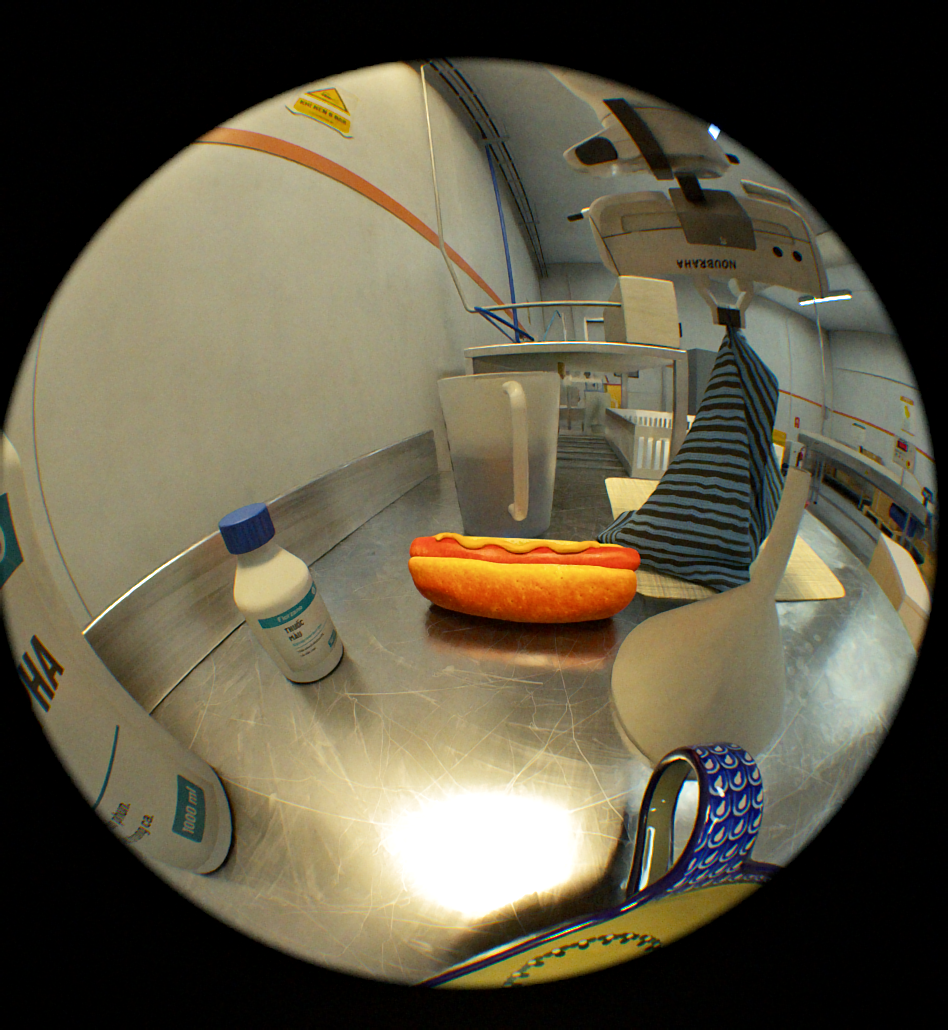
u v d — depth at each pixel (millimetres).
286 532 238
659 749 82
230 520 111
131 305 72
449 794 88
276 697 131
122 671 76
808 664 80
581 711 119
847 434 1785
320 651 144
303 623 133
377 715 127
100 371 72
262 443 275
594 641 160
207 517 218
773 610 73
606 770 87
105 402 88
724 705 72
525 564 168
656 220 93
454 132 425
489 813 78
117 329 70
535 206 1778
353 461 322
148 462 148
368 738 114
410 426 588
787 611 126
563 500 363
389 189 324
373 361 444
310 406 336
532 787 87
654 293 398
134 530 139
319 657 143
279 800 73
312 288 280
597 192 1300
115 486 116
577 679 137
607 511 322
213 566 166
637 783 76
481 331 986
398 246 425
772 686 64
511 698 133
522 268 2018
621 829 58
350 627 190
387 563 265
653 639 123
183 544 191
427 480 492
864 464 733
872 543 839
